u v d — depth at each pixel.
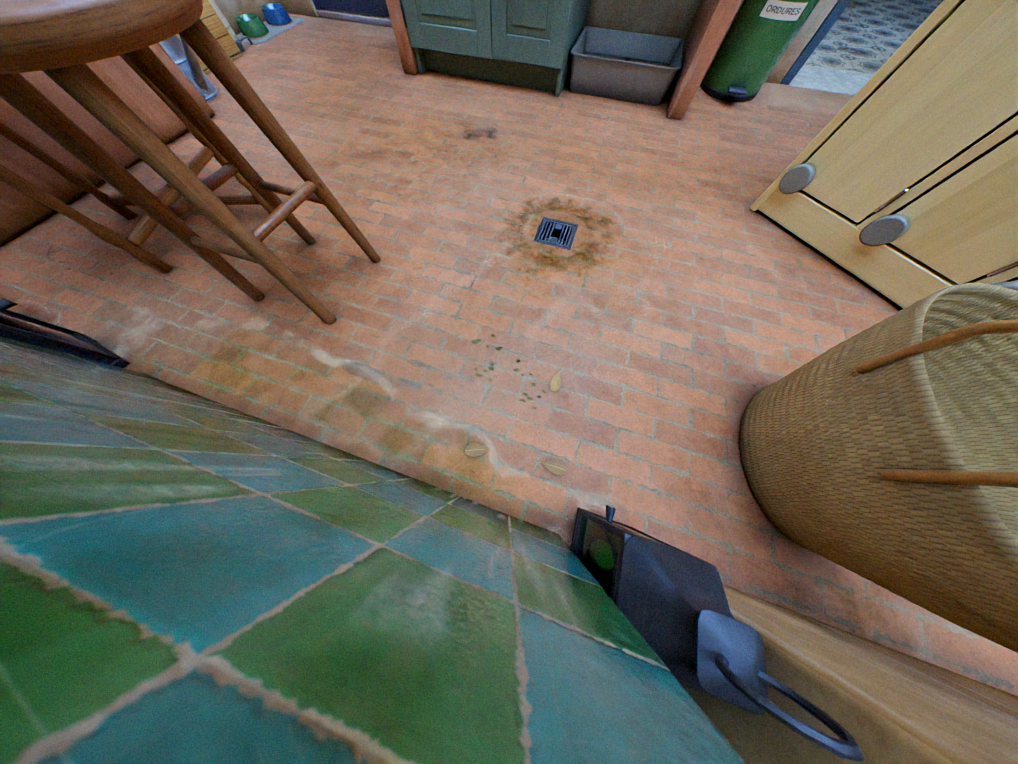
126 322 0.574
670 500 0.436
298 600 0.092
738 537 0.415
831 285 0.638
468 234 0.703
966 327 0.233
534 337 0.568
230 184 0.785
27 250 0.663
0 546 0.073
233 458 0.215
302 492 0.195
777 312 0.602
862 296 0.625
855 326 0.588
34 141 0.664
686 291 0.626
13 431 0.134
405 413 0.494
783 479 0.376
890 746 0.126
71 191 0.731
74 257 0.654
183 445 0.203
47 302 0.595
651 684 0.117
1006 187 0.445
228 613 0.078
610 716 0.091
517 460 0.460
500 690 0.085
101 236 0.533
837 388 0.326
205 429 0.272
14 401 0.171
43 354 0.353
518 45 0.939
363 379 0.522
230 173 0.479
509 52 0.962
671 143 0.905
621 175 0.823
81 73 0.241
